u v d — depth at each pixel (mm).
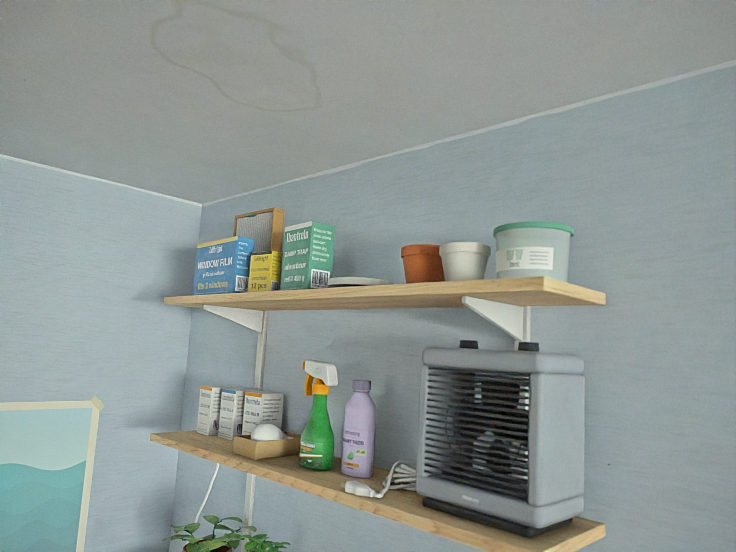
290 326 1376
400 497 885
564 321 898
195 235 1736
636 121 861
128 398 1564
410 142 1149
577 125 927
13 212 1384
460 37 760
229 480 1467
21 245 1393
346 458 1022
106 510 1507
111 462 1523
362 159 1267
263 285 1231
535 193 963
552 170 947
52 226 1446
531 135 984
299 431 1303
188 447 1231
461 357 818
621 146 872
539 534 729
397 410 1110
